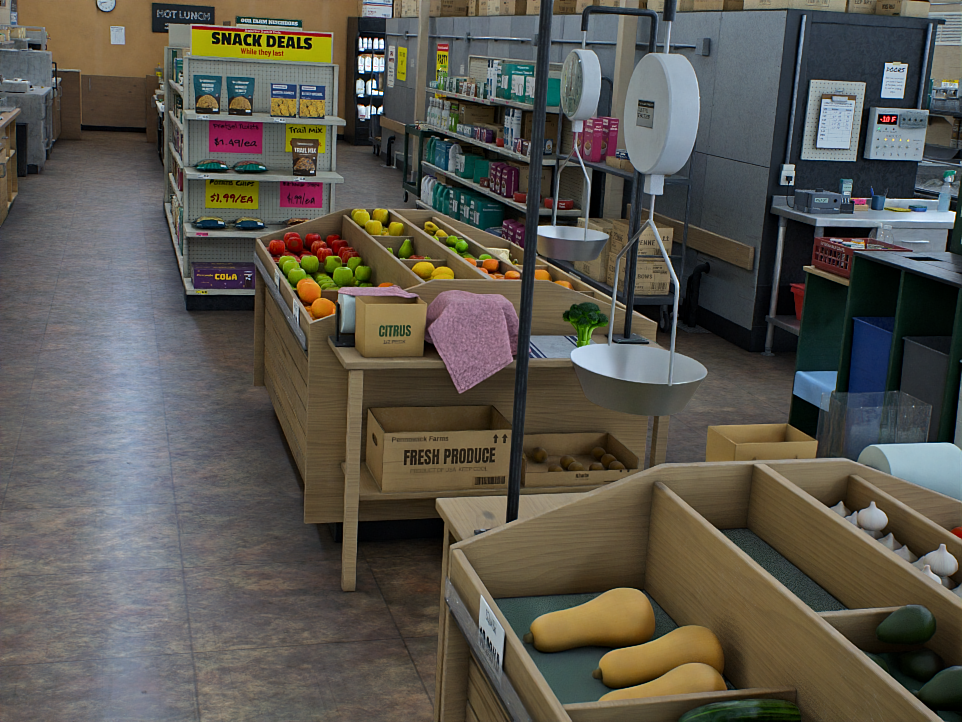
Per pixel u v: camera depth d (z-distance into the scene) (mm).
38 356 6750
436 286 4301
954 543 2270
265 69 8197
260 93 8225
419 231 5367
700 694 1925
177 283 8888
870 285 5569
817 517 2300
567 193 10182
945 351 5289
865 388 5499
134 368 6626
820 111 7498
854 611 1960
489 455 4160
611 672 2107
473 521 2662
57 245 10103
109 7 20524
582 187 9849
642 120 2423
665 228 8078
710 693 1930
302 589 4105
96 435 5516
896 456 2717
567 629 2223
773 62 7495
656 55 2364
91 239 10476
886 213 7549
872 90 7607
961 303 4827
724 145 8111
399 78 17543
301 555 4373
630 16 9301
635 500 2484
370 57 21349
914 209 7724
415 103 15893
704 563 2267
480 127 11140
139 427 5660
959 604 1920
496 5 13267
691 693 1927
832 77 7518
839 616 1946
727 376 7191
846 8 7807
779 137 7524
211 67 8107
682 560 2356
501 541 2430
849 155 7650
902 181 7810
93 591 4004
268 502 4848
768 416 6429
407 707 3418
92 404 5959
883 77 7603
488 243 6177
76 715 3285
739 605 2140
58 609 3868
